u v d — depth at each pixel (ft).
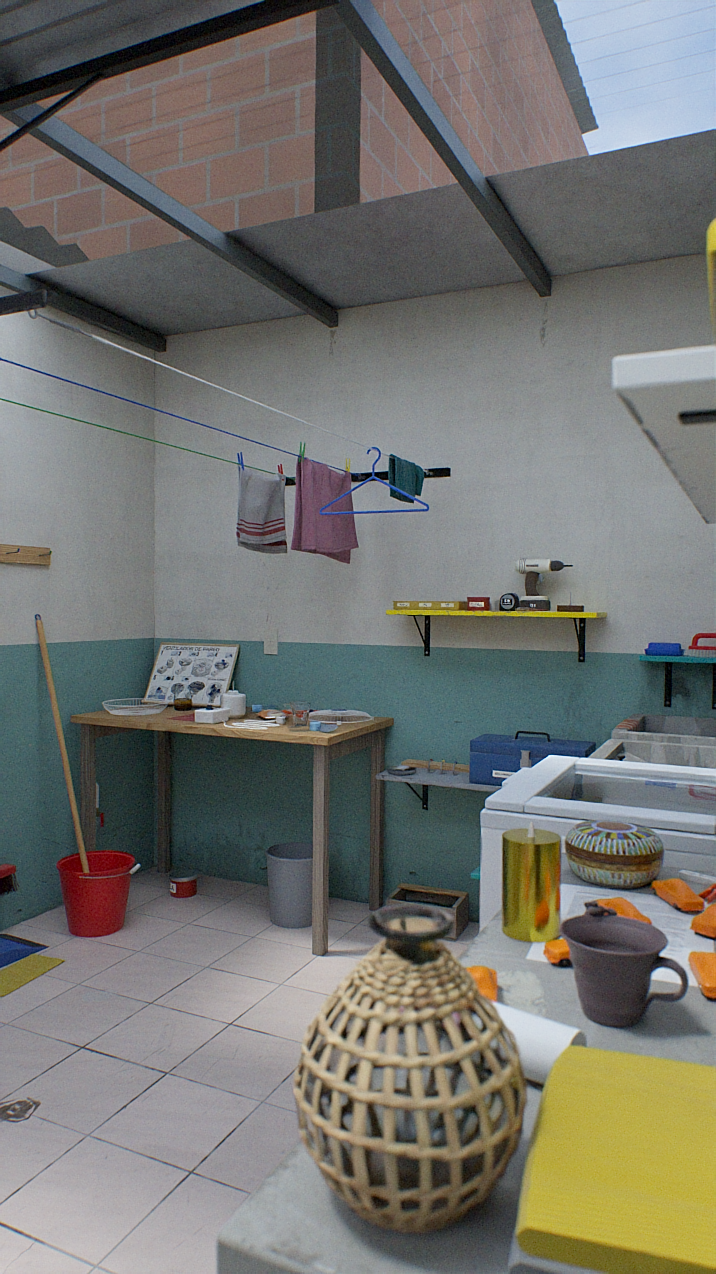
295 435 12.158
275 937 10.638
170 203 8.469
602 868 4.154
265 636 12.448
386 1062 1.804
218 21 5.568
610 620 10.365
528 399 10.715
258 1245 1.844
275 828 12.491
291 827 12.375
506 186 8.279
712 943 3.517
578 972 2.858
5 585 10.700
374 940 10.574
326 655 12.047
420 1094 1.771
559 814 5.108
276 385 12.267
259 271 9.968
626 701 10.313
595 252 9.827
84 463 11.885
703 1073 2.153
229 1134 6.692
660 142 7.453
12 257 10.671
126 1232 5.642
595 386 10.361
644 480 10.150
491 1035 1.903
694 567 9.941
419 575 11.411
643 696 10.227
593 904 3.056
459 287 10.859
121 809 12.754
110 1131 6.715
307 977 9.511
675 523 10.016
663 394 1.687
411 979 1.902
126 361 12.608
